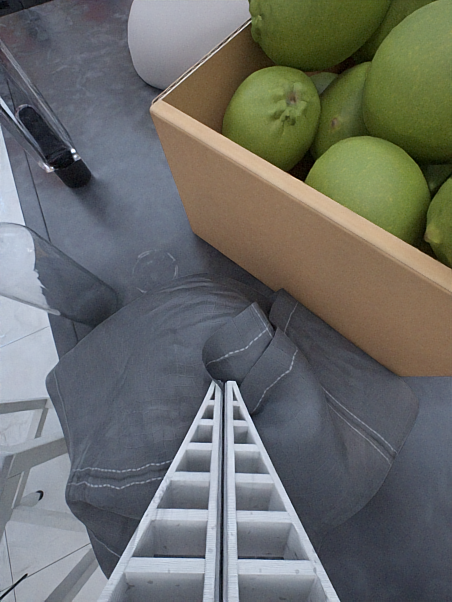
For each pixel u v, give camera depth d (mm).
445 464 171
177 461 85
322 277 142
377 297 122
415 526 162
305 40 126
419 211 112
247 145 151
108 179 258
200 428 100
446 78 96
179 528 71
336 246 112
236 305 150
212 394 116
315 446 117
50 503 897
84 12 348
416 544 159
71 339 208
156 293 183
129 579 61
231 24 253
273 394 129
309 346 166
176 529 71
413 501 166
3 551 860
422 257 95
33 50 327
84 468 154
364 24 123
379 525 163
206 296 159
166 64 270
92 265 228
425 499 166
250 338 123
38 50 327
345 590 154
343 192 115
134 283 221
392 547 159
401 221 111
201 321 144
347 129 153
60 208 249
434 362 133
